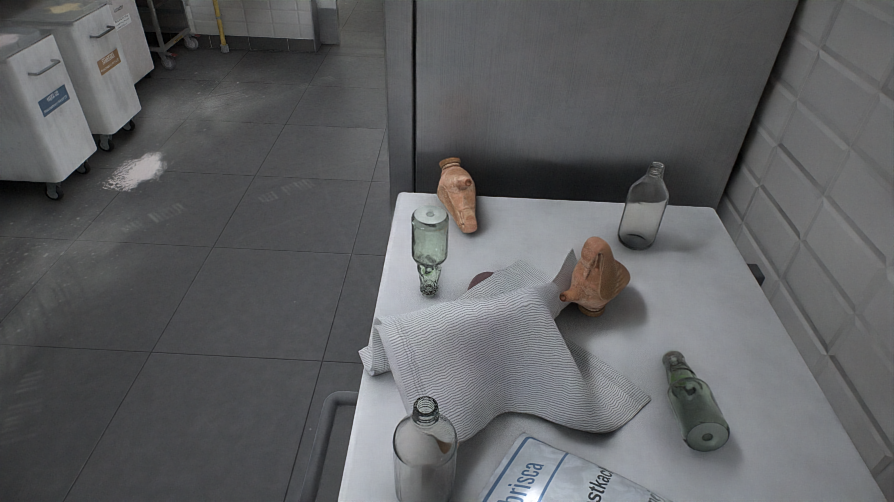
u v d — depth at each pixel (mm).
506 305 736
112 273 2295
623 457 754
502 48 1157
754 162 1271
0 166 2533
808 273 1059
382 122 3454
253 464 1660
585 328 939
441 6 1111
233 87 3794
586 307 932
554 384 751
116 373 1902
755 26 1112
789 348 918
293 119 3446
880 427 866
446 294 993
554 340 745
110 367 1921
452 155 1314
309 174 2949
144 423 1756
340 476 1639
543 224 1169
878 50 910
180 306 2160
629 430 787
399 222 1158
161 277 2286
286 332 2073
